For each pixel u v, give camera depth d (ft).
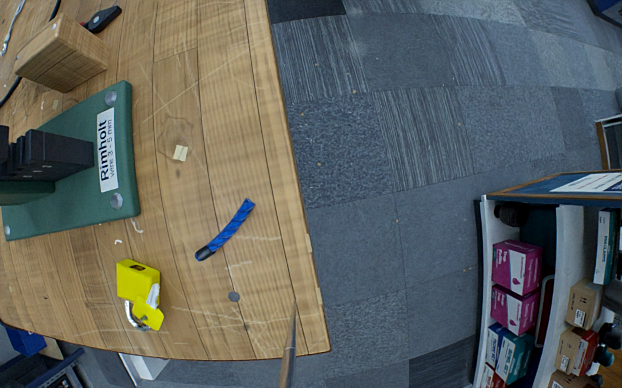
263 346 0.526
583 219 1.609
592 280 1.457
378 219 3.413
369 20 3.426
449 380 3.400
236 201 0.527
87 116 0.482
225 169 0.527
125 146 0.489
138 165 0.527
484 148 3.418
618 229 1.150
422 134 3.418
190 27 0.529
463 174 3.416
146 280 0.470
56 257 0.526
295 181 0.529
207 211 0.527
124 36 0.529
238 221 0.502
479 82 3.423
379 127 3.418
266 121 0.528
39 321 0.525
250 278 0.527
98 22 0.498
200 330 0.526
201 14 0.529
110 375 0.766
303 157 3.416
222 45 0.529
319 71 3.421
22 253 0.526
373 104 3.420
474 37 3.427
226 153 0.528
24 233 0.481
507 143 3.418
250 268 0.527
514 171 3.417
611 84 3.430
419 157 3.417
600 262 1.256
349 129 3.418
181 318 0.526
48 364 3.001
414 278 3.409
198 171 0.527
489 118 3.420
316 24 3.425
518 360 2.216
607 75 3.431
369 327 3.406
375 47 3.424
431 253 3.411
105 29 0.529
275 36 3.424
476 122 3.420
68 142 0.392
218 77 0.528
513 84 3.423
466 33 3.427
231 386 3.400
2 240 0.526
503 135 3.419
